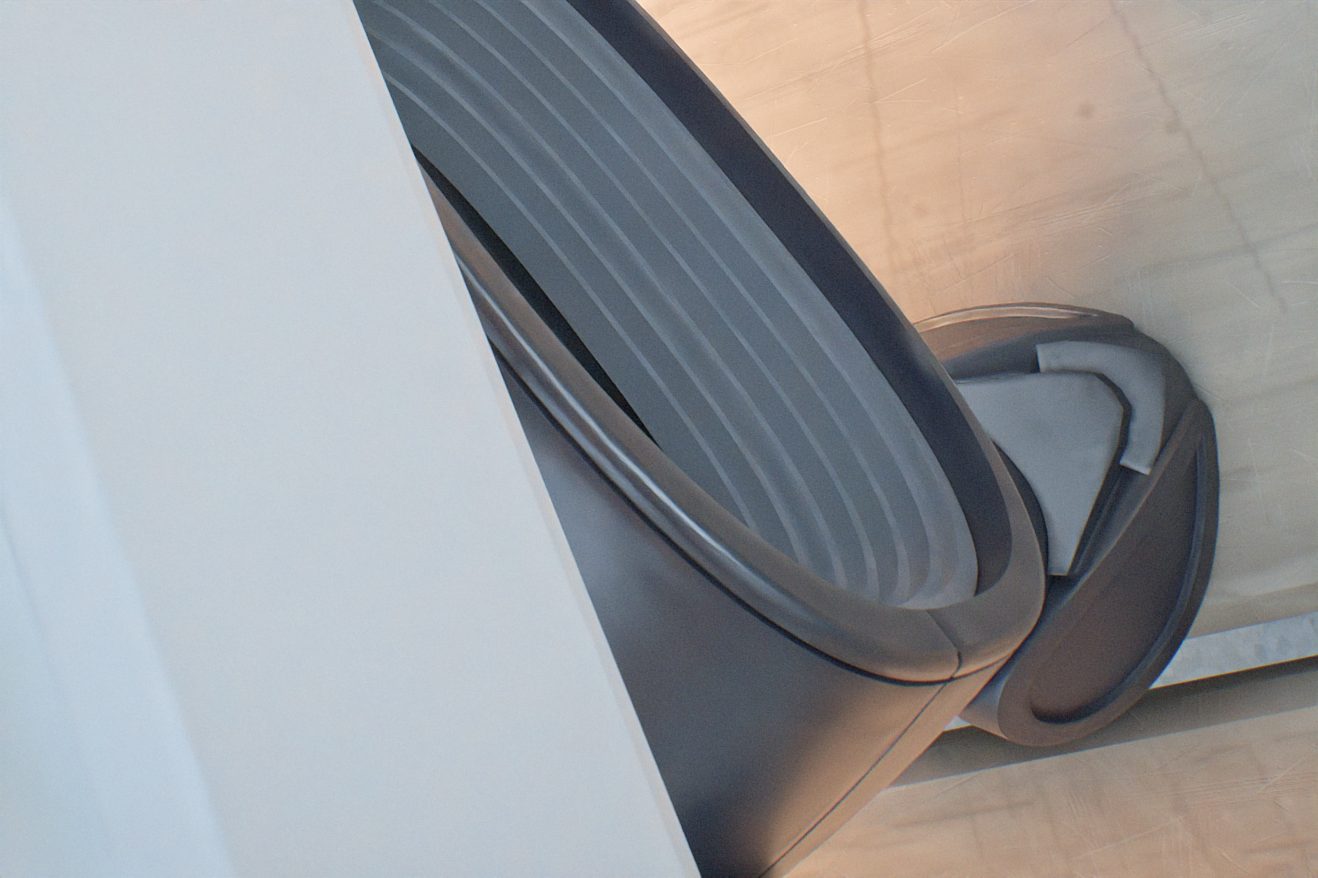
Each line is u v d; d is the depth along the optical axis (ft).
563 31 0.496
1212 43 0.849
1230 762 0.834
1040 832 0.867
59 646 0.193
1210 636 2.820
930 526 0.436
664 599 0.367
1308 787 0.820
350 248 0.274
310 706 0.212
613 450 0.365
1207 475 0.832
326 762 0.209
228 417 0.224
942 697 0.390
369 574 0.236
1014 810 0.873
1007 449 0.816
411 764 0.225
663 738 0.379
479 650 0.253
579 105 0.490
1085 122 0.872
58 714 0.191
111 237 0.219
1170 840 0.843
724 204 0.480
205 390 0.222
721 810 0.388
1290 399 0.828
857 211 0.916
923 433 0.452
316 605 0.222
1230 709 0.839
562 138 0.490
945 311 0.895
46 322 0.201
